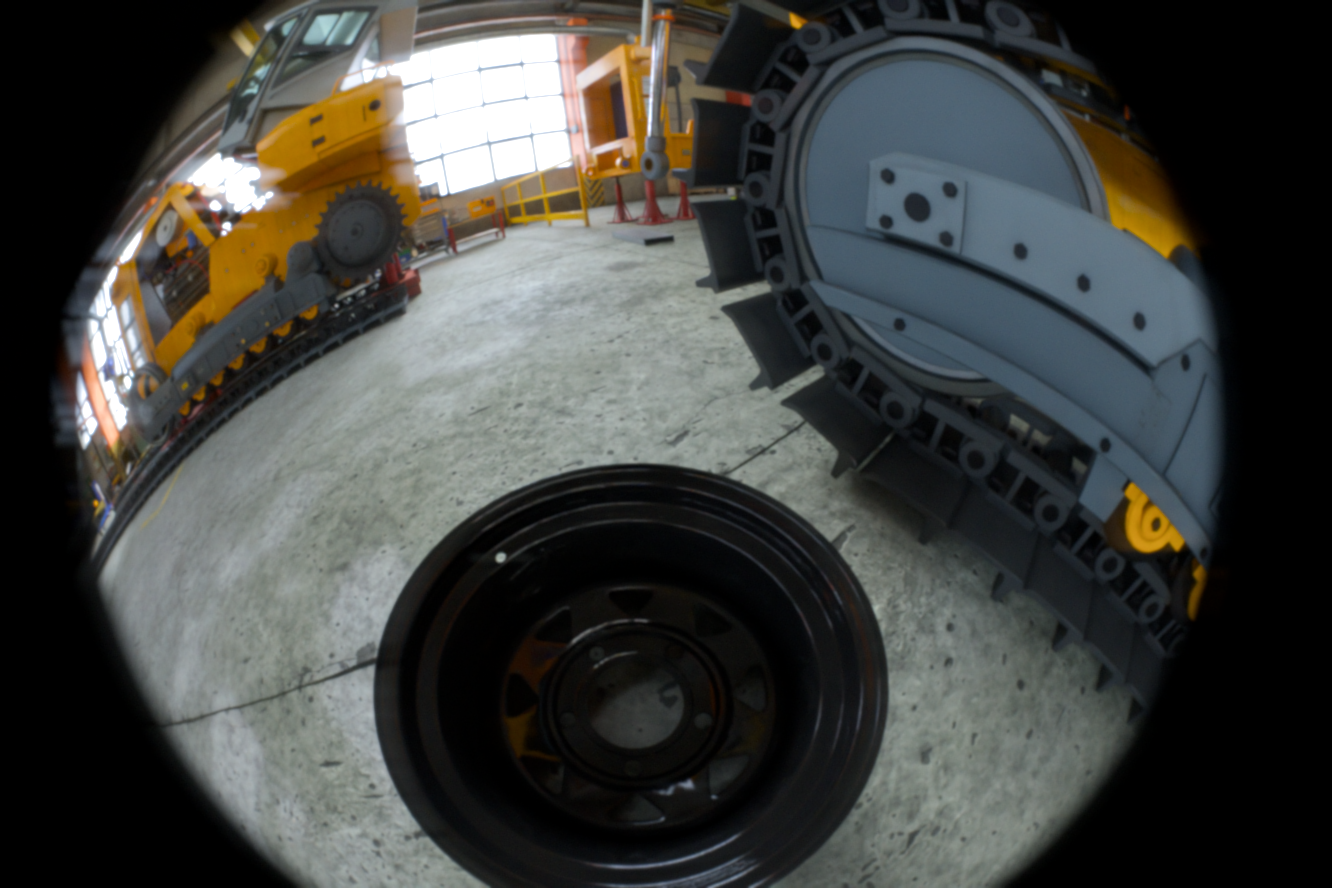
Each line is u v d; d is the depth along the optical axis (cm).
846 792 13.5
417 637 27.6
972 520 47.7
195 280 121.8
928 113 32.2
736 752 27.7
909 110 34.8
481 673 33.8
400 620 27.1
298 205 170.1
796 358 80.1
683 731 31.7
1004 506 46.3
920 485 56.5
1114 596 19.9
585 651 40.5
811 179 60.2
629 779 27.2
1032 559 37.9
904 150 40.1
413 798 13.4
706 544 39.2
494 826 14.7
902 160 36.0
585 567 45.1
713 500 38.0
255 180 105.8
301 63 212.3
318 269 183.9
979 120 25.2
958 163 33.0
